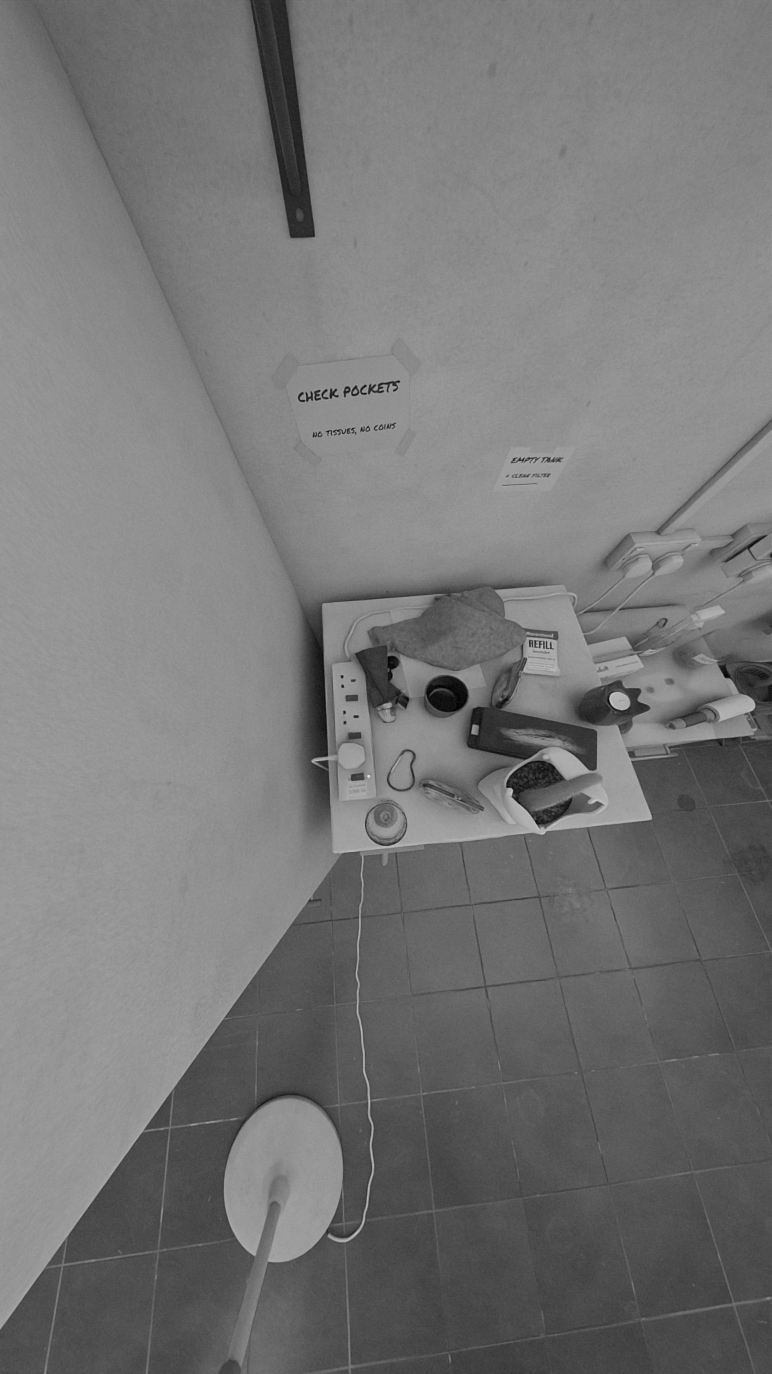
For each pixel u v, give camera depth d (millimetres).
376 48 216
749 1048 1212
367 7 205
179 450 306
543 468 521
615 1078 1182
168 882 231
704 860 1439
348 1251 1034
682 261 321
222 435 415
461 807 548
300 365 370
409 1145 1119
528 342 370
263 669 479
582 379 409
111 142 238
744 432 496
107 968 177
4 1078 127
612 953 1316
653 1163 1105
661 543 672
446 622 685
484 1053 1205
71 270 201
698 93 241
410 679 689
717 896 1389
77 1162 151
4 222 162
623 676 899
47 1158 139
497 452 489
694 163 269
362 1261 1026
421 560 703
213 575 350
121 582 216
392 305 331
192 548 312
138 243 274
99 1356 960
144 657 230
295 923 1351
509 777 502
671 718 855
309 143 245
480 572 763
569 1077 1182
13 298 163
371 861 1435
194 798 273
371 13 207
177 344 323
